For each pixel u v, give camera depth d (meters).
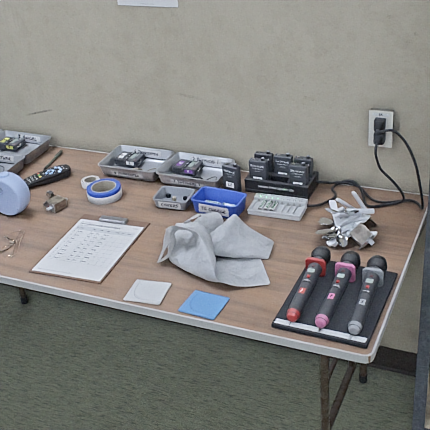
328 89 2.274
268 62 2.311
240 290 1.968
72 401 2.715
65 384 2.794
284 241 2.149
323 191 2.375
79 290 2.027
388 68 2.166
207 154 2.576
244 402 2.641
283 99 2.353
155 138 2.633
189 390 2.714
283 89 2.336
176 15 2.360
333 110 2.302
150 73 2.507
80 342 2.993
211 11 2.304
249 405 2.627
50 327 3.091
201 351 2.889
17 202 2.352
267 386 2.699
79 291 2.023
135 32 2.452
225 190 2.330
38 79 2.716
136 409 2.655
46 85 2.715
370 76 2.200
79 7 2.492
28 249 2.225
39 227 2.329
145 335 2.997
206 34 2.350
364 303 1.804
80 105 2.697
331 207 2.130
